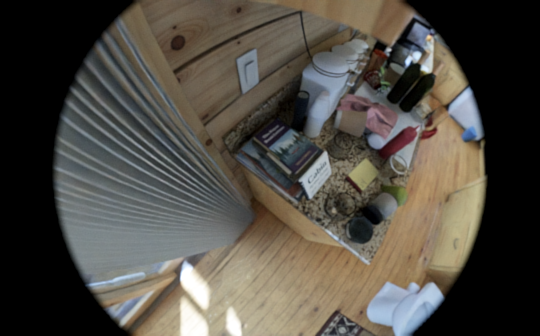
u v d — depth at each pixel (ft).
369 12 0.262
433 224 4.213
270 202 3.175
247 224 4.097
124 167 0.543
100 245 0.564
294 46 1.574
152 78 0.573
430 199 4.566
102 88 0.356
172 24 0.618
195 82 1.016
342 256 4.030
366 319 3.272
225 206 1.836
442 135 5.710
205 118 1.342
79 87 0.262
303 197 1.705
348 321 3.282
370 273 3.798
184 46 0.776
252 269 3.947
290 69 1.895
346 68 1.444
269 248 4.164
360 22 0.296
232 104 1.551
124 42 0.461
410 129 1.396
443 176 4.900
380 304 3.131
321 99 1.471
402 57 2.400
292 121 1.928
